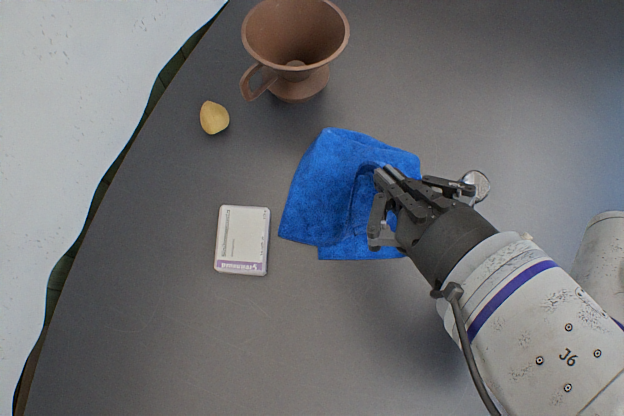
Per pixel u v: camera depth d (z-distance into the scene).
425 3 0.640
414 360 0.476
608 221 0.313
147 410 0.441
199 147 0.544
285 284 0.498
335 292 0.497
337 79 0.582
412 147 0.556
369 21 0.619
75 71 0.363
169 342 0.470
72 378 0.444
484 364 0.229
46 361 0.446
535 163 0.560
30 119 0.336
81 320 0.469
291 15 0.493
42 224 0.412
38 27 0.276
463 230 0.290
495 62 0.611
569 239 0.528
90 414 0.431
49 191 0.410
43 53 0.303
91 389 0.442
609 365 0.160
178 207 0.519
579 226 0.535
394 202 0.392
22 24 0.255
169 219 0.514
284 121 0.559
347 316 0.490
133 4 0.428
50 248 0.454
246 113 0.561
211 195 0.525
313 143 0.535
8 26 0.240
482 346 0.230
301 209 0.520
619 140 0.587
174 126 0.552
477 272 0.249
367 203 0.451
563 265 0.516
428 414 0.456
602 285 0.281
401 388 0.465
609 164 0.570
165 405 0.446
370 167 0.480
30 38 0.275
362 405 0.458
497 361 0.216
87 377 0.447
